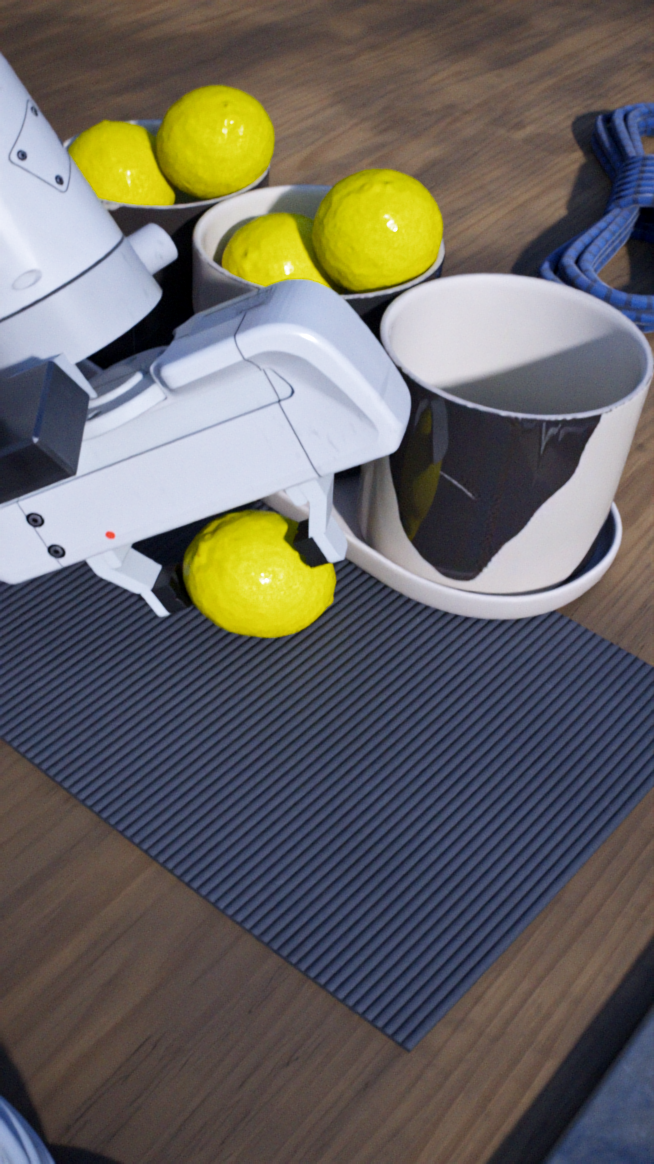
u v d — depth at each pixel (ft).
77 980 1.487
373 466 1.861
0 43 3.468
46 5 3.696
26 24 3.578
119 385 1.584
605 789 1.704
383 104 3.225
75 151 2.086
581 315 1.888
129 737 1.735
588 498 1.787
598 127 3.062
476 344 1.983
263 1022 1.461
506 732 1.767
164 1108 1.378
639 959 1.536
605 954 1.540
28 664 1.819
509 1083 1.416
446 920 1.554
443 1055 1.439
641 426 2.291
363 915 1.555
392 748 1.741
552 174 2.982
